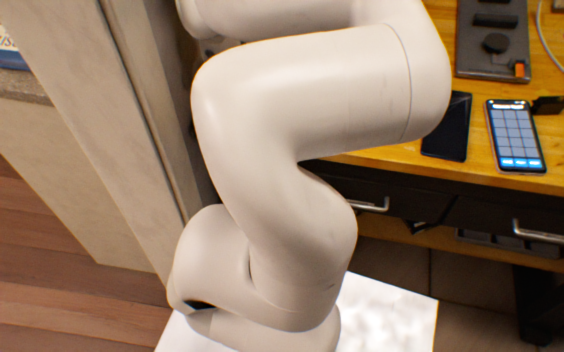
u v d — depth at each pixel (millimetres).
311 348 481
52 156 1071
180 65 803
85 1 521
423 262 1657
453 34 1016
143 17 603
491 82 942
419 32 306
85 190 1186
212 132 279
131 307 1575
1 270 1652
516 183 832
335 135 301
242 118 275
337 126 296
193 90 293
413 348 776
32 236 1717
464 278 1627
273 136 283
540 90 928
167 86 716
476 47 968
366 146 324
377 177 945
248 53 292
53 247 1694
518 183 831
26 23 569
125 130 714
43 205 1784
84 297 1596
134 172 818
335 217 322
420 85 298
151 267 1590
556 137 869
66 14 543
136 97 651
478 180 844
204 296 428
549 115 895
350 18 372
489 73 930
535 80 942
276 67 285
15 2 546
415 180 928
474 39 980
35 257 1675
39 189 1231
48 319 1561
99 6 530
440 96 304
